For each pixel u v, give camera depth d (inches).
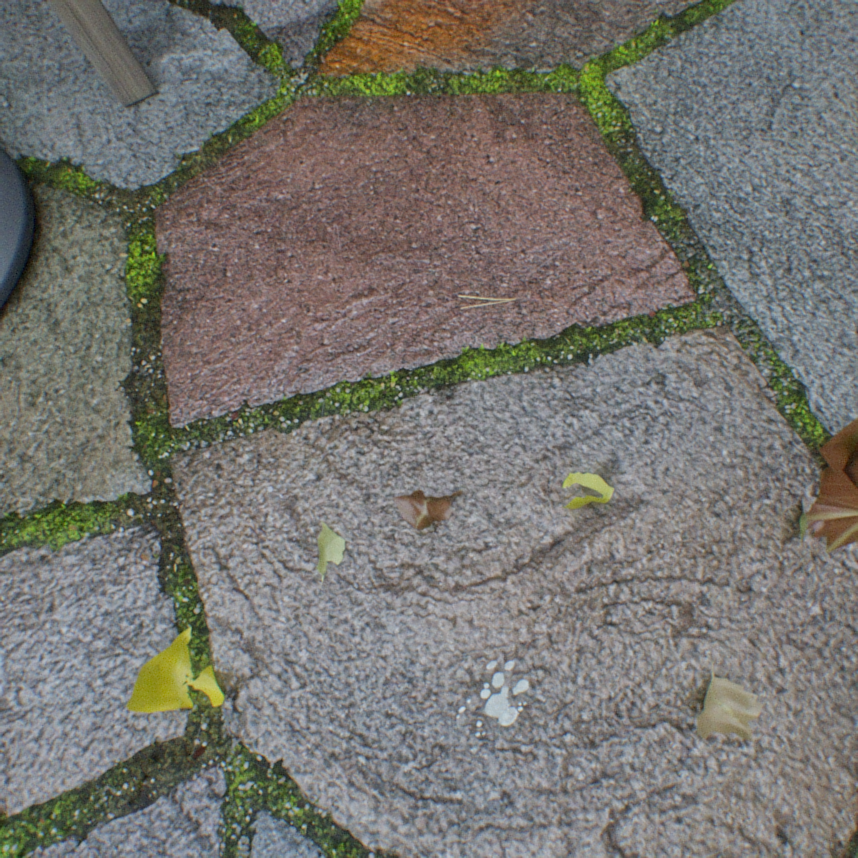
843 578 15.65
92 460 18.16
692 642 15.31
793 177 20.55
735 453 17.06
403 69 23.27
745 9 23.75
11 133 23.54
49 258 21.14
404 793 14.39
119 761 14.94
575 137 21.86
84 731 15.33
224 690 15.46
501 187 21.19
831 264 19.16
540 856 13.78
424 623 15.82
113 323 19.98
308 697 15.29
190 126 23.14
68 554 17.10
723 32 23.33
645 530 16.39
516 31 24.04
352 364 18.85
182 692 15.44
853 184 20.30
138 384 18.93
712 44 23.11
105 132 23.28
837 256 19.27
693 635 15.37
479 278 19.81
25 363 19.57
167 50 24.82
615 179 21.03
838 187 20.29
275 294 20.02
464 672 15.33
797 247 19.47
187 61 24.48
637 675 15.10
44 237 21.51
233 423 18.24
